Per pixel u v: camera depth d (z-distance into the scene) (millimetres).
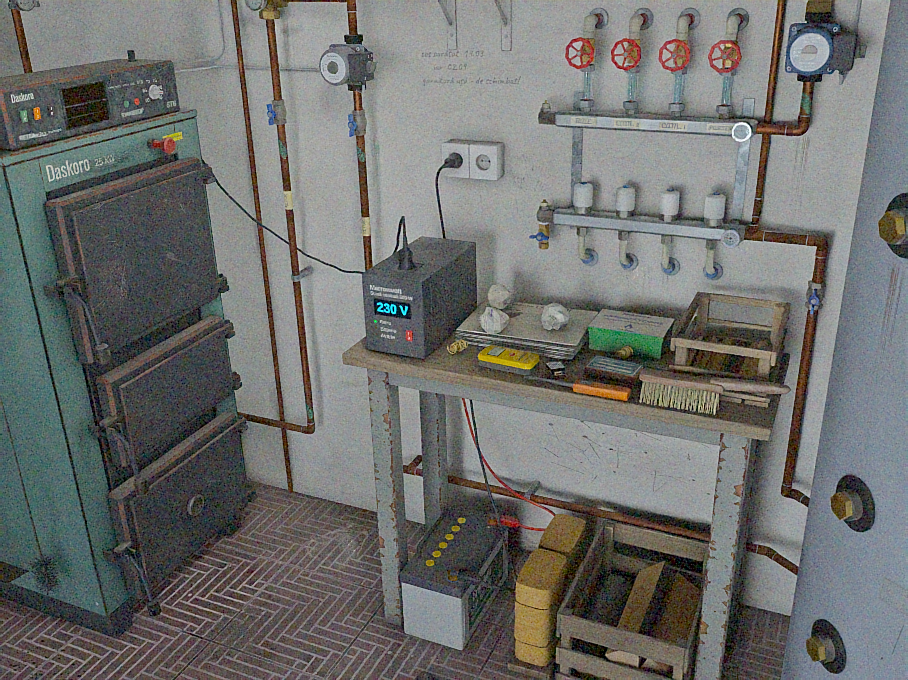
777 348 1719
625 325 2003
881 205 1413
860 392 1507
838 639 1640
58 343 1997
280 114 2322
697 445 2283
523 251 2280
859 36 1788
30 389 2043
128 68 2084
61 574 2282
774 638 2286
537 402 1920
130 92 2095
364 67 2085
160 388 2234
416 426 2644
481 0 2079
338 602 2455
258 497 2938
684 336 1785
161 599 2485
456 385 1992
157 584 2353
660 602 2196
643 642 1971
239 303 2750
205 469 2448
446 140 2251
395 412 2125
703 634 1963
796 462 2189
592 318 2097
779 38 1818
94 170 2018
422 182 2325
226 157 2558
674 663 1957
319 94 2353
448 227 2344
